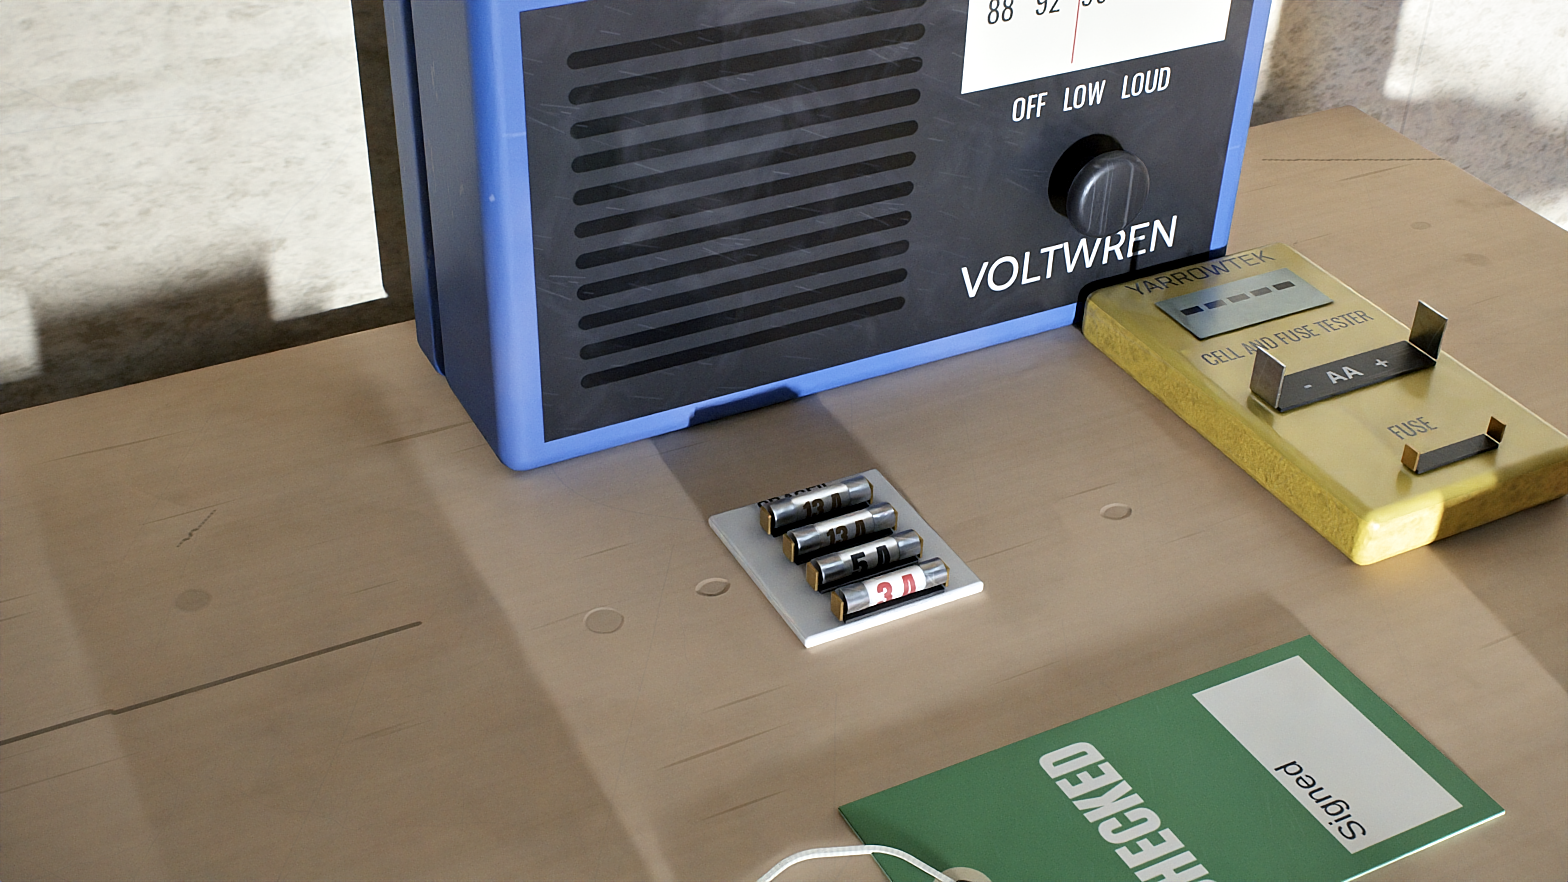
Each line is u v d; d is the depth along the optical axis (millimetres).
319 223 516
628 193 436
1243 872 368
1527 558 452
